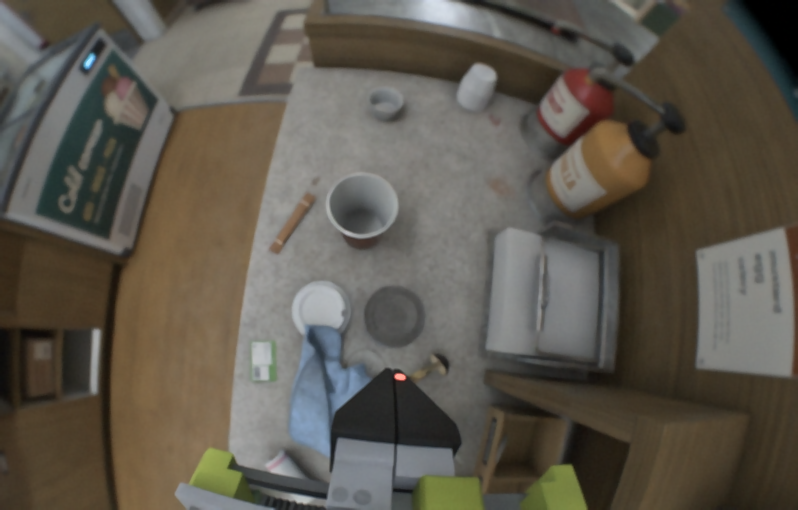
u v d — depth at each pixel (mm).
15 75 525
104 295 1246
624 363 302
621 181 222
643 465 108
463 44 315
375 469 104
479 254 393
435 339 394
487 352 385
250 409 405
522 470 349
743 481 75
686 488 95
